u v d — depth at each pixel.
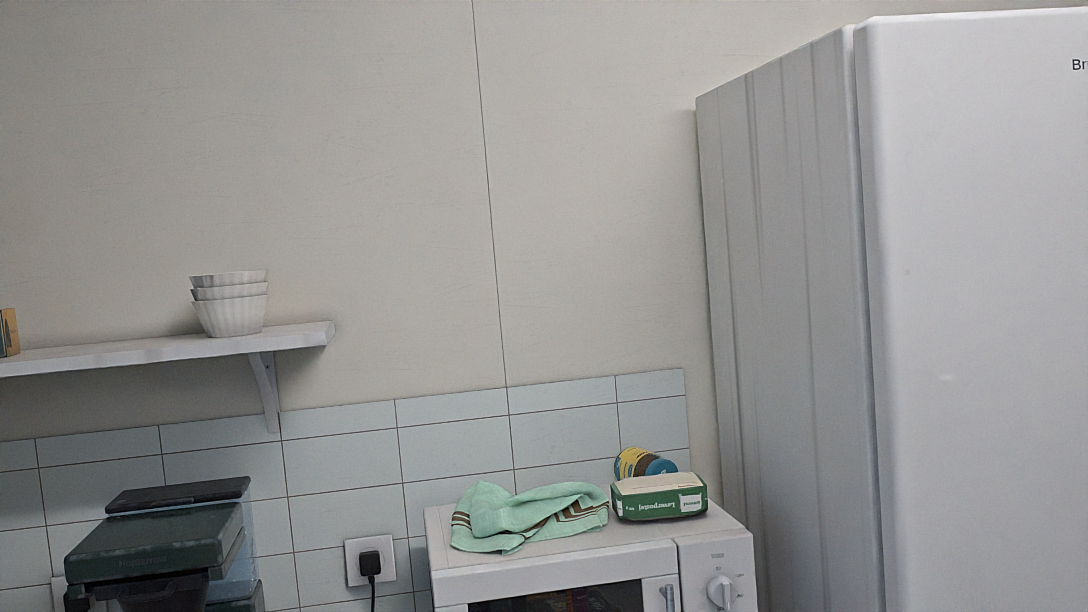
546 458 1.744
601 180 1.733
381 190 1.671
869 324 1.183
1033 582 1.171
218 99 1.618
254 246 1.643
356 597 1.704
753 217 1.496
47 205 1.585
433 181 1.684
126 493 1.494
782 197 1.379
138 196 1.607
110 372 1.618
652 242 1.755
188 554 1.257
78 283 1.601
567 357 1.744
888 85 1.099
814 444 1.352
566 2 1.702
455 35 1.674
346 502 1.690
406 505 1.708
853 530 1.256
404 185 1.677
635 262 1.753
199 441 1.643
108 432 1.618
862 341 1.185
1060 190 1.143
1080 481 1.173
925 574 1.147
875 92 1.101
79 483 1.616
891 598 1.171
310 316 1.666
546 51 1.701
